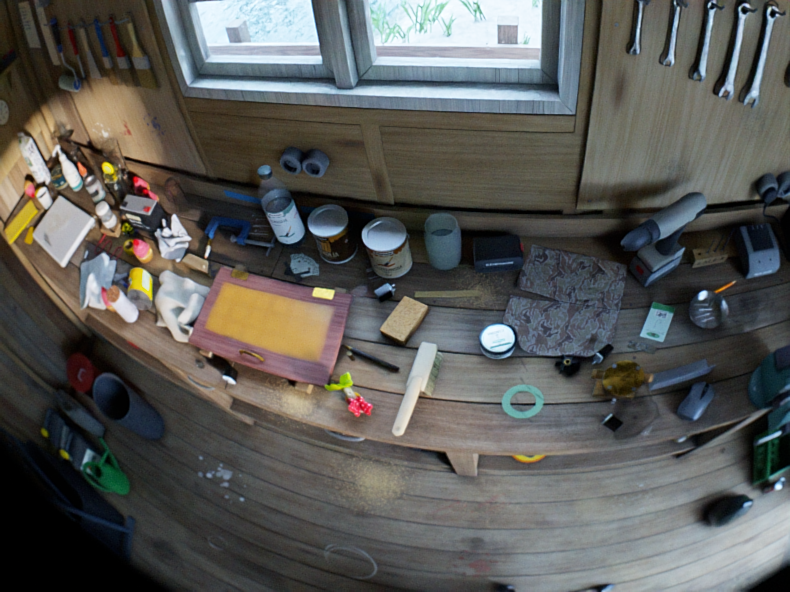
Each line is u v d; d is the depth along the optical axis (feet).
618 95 2.957
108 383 3.343
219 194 4.109
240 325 2.816
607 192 3.410
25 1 3.589
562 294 3.186
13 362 2.031
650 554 1.861
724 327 2.612
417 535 2.819
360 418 2.332
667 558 1.645
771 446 2.779
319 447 4.003
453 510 3.218
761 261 2.922
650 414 2.145
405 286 3.361
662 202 3.409
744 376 2.155
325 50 3.350
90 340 4.403
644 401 2.254
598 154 3.228
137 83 3.560
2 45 3.482
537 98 3.133
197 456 3.330
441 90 3.281
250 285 3.169
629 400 2.290
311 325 2.891
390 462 3.899
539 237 3.719
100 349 4.420
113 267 3.169
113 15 3.199
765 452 2.585
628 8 2.643
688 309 2.855
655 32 2.692
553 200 3.578
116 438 2.906
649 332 2.753
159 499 2.157
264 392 2.424
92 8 3.199
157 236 3.539
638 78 2.872
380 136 3.461
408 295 3.285
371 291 3.318
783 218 3.410
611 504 2.966
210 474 3.104
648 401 2.246
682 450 3.023
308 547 2.349
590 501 3.096
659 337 2.696
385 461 3.908
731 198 3.317
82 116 4.064
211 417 4.062
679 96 2.895
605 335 2.806
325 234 3.368
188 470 3.016
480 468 3.349
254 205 4.080
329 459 3.849
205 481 2.948
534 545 2.556
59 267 2.949
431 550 2.576
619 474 3.392
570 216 3.601
